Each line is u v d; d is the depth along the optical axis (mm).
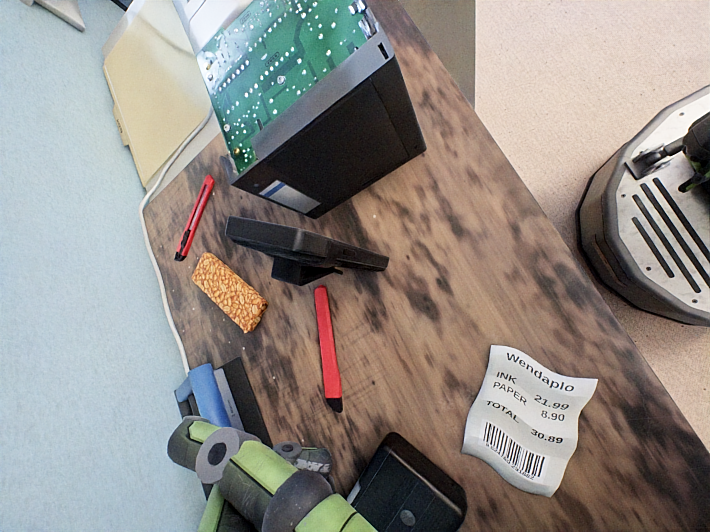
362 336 276
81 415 282
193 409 286
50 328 294
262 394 322
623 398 196
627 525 193
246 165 206
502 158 232
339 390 275
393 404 261
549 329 215
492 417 227
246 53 210
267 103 200
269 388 318
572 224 822
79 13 538
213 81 223
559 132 843
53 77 440
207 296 363
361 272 279
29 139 366
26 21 448
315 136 185
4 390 249
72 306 319
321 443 289
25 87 395
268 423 317
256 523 80
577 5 837
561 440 204
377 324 270
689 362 714
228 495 88
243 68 210
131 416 315
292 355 308
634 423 193
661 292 555
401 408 258
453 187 247
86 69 503
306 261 146
